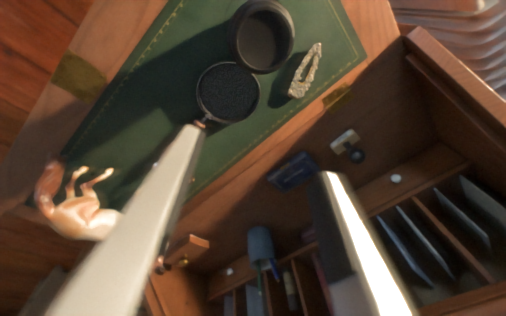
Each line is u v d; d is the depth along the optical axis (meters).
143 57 0.279
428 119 0.403
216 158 0.398
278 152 0.408
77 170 0.377
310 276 0.533
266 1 0.177
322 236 0.060
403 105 0.376
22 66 0.915
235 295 0.580
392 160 0.461
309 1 0.263
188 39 0.273
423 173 0.426
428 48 0.285
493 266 0.404
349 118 0.379
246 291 0.571
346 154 0.433
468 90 0.267
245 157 0.406
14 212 0.421
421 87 0.356
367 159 0.450
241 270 0.607
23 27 0.834
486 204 0.379
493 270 0.402
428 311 0.289
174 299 0.567
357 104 0.363
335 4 0.268
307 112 0.361
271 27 0.184
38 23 0.832
